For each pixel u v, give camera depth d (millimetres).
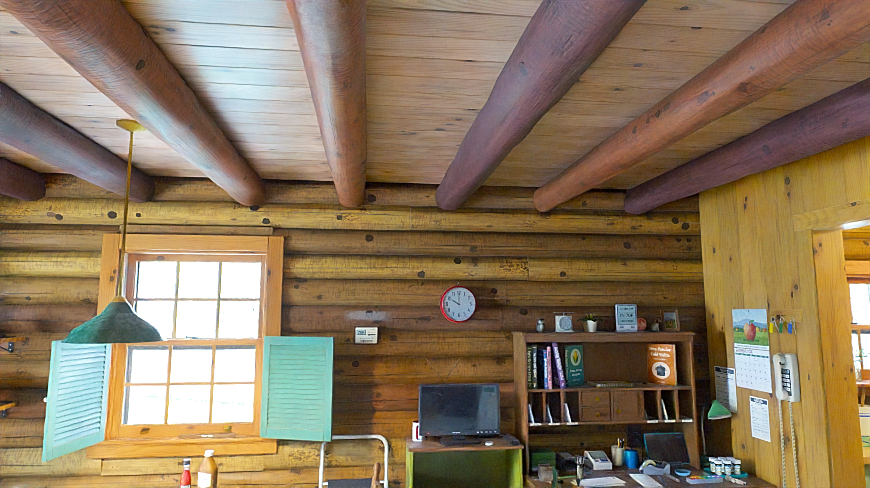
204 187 3249
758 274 3045
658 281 3544
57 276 3120
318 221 3311
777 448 2884
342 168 2389
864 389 3478
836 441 2558
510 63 1598
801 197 2751
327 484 3064
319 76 1482
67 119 2264
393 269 3321
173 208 3211
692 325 3505
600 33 1228
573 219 3492
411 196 3393
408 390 3242
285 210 3289
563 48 1324
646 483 2850
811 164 2692
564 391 3330
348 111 1730
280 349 3083
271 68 1784
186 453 3034
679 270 3534
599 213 3538
